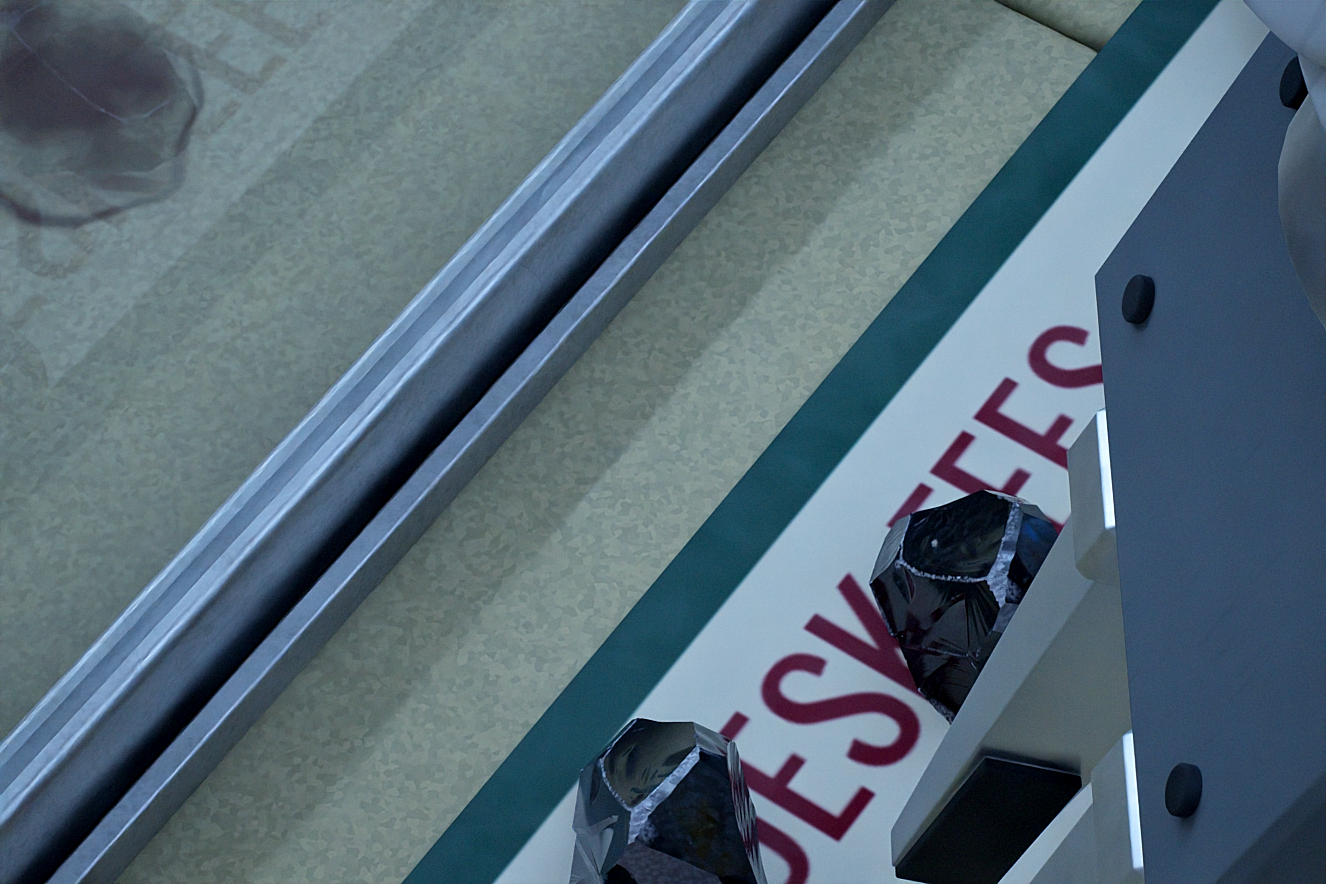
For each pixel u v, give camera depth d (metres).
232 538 0.703
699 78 0.771
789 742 0.711
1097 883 0.425
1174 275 0.424
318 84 0.814
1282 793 0.369
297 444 0.716
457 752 0.713
